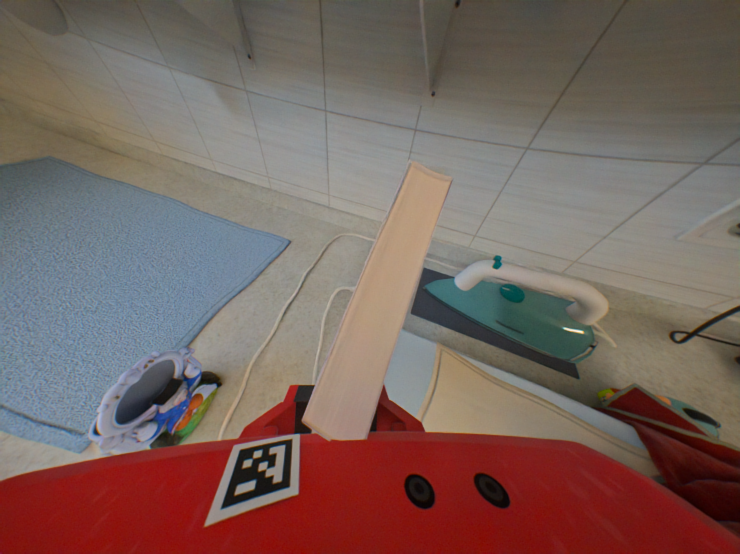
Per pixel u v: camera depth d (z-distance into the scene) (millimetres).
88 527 66
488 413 314
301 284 539
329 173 613
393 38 404
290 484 71
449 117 441
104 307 475
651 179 414
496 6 351
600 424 323
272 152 637
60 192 698
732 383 478
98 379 395
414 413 306
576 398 427
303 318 485
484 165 471
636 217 451
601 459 89
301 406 120
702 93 353
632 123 380
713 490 280
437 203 120
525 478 78
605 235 484
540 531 66
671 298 526
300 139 581
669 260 482
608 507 75
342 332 96
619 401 397
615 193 437
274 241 629
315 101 510
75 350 423
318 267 583
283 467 75
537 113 400
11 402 379
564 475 81
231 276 541
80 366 407
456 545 61
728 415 442
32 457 346
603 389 442
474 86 404
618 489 80
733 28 324
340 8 408
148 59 606
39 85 810
